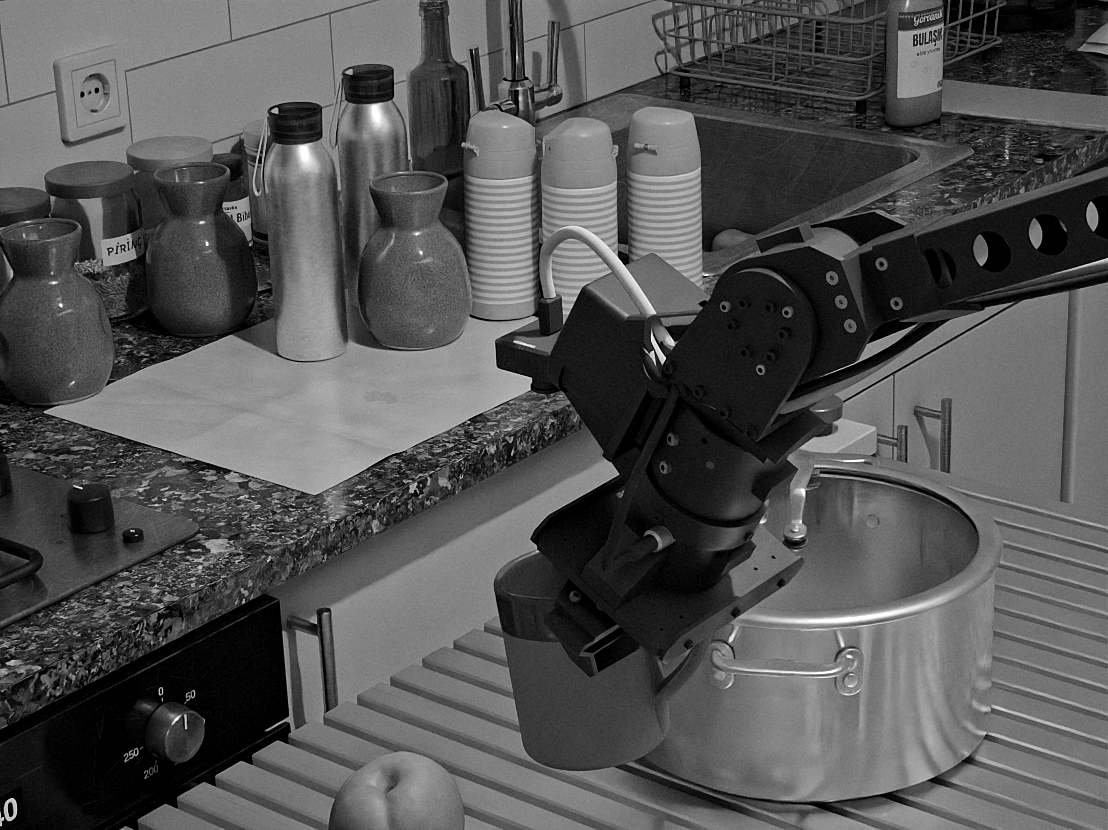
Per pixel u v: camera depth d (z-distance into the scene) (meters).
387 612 2.076
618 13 3.125
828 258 1.061
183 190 2.296
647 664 1.255
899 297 1.061
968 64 3.219
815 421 1.139
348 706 1.660
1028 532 1.889
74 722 1.754
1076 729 1.596
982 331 2.828
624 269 1.128
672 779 1.557
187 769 1.858
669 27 3.218
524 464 2.186
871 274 1.068
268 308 2.417
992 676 1.667
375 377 2.226
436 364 2.252
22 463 2.071
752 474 1.140
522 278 2.343
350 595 2.033
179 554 1.890
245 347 2.312
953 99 3.034
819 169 2.939
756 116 3.005
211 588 1.841
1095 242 1.002
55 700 1.738
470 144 2.313
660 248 2.329
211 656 1.853
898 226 1.102
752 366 1.094
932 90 2.942
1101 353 3.066
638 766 1.573
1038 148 2.841
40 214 2.286
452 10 2.872
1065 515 1.904
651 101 3.092
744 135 2.993
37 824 1.746
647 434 1.165
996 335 2.857
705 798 1.543
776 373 1.087
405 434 2.095
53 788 1.751
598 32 3.100
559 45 3.043
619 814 1.519
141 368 2.273
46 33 2.404
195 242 2.310
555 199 2.282
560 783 1.556
